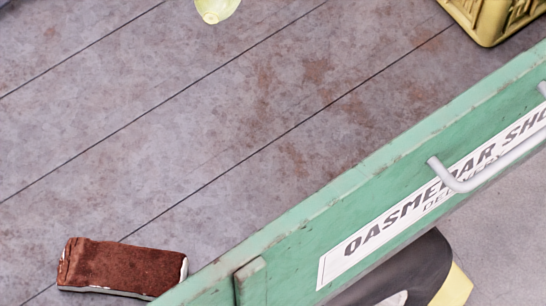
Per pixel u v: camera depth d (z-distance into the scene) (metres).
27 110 1.308
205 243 1.234
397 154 0.982
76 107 1.310
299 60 1.338
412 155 0.996
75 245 1.206
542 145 1.298
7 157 1.281
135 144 1.288
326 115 1.305
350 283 1.234
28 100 1.314
